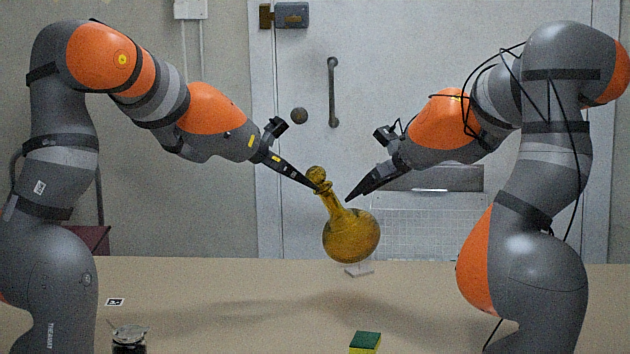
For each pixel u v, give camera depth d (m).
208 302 3.184
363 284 3.251
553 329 2.295
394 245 3.809
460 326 3.010
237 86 3.708
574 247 3.732
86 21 2.458
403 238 3.797
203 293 3.235
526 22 3.534
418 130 2.729
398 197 3.757
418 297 3.167
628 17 3.487
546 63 2.342
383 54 3.620
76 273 2.406
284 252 3.866
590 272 3.270
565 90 2.340
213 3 3.636
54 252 2.399
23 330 3.073
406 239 3.652
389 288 3.223
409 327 3.015
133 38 3.703
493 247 2.326
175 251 3.911
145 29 3.689
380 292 3.203
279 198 3.806
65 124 2.434
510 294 2.294
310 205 3.804
